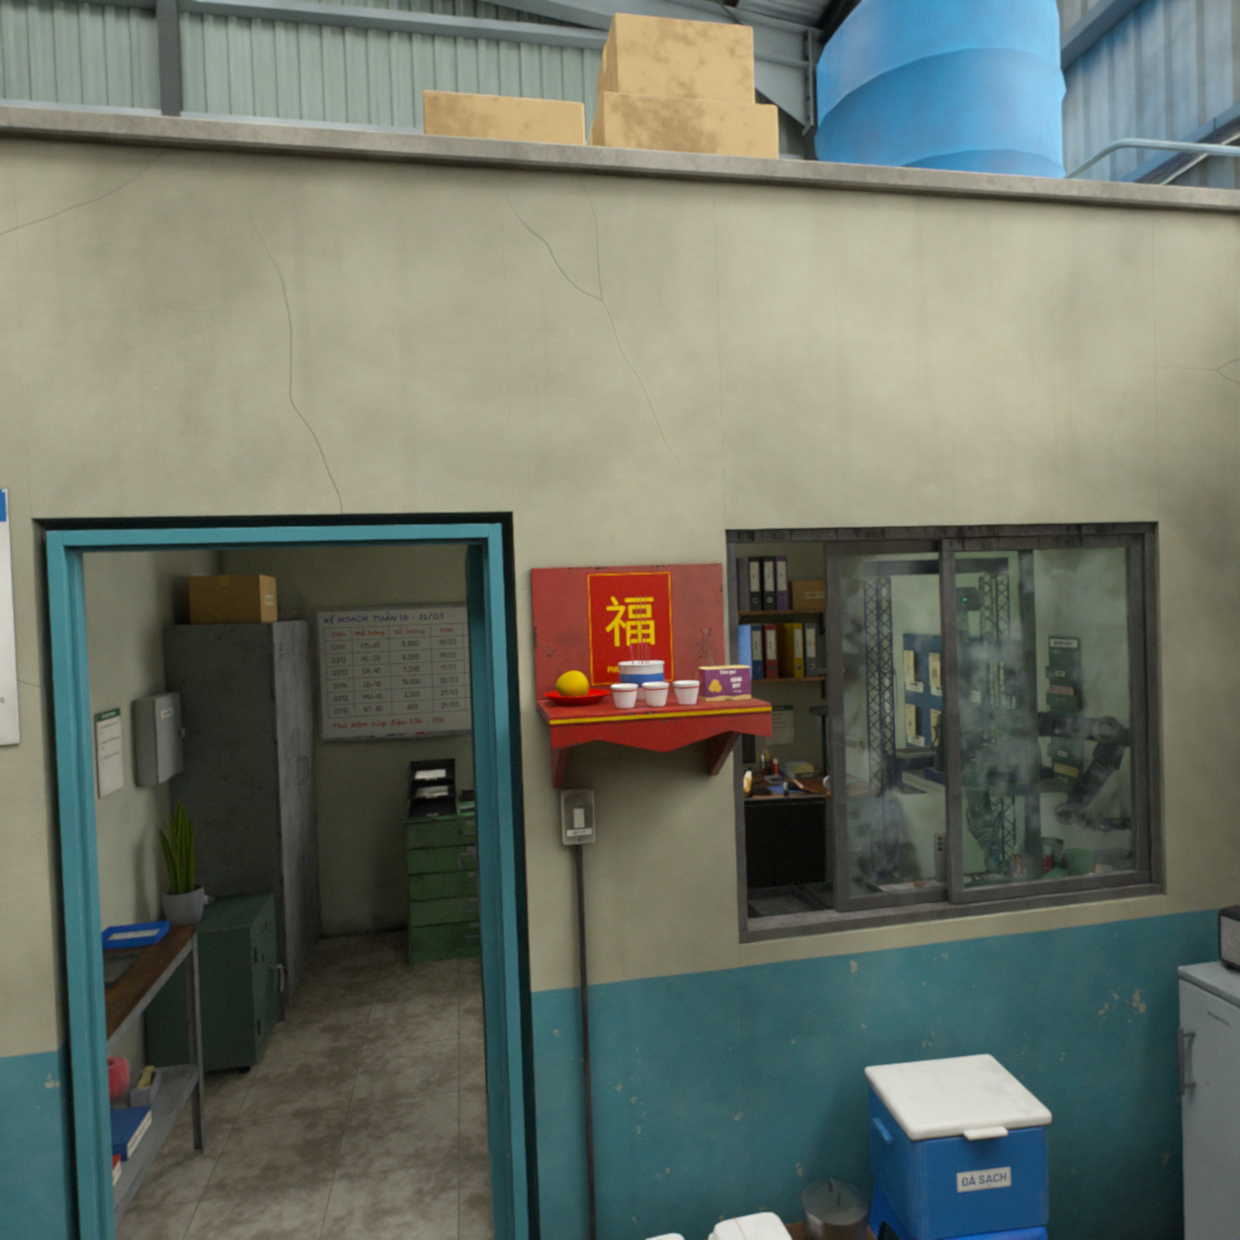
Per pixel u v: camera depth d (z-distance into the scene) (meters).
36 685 1.707
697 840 1.977
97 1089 1.755
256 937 3.393
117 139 1.708
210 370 1.762
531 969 1.907
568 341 1.904
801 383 2.012
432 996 3.945
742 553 5.129
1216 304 2.231
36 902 1.712
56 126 1.674
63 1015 1.755
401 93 4.827
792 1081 2.030
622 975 1.947
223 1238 2.455
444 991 3.992
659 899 1.961
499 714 1.882
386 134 1.795
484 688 1.971
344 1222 2.502
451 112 2.151
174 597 3.798
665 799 1.961
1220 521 2.242
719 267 1.970
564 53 4.986
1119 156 3.060
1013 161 2.513
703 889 1.982
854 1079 2.061
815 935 2.047
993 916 2.128
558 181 1.896
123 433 1.732
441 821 4.305
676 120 2.273
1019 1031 2.146
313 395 1.802
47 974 1.718
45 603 1.748
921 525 2.077
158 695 3.445
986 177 2.065
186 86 4.596
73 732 1.724
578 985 1.928
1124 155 3.036
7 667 1.692
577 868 1.902
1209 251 2.225
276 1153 2.834
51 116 1.673
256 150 1.766
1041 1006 2.158
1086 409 2.161
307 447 1.801
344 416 1.814
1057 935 2.164
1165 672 2.216
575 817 1.884
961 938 2.112
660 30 2.303
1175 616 2.219
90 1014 1.751
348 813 4.709
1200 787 2.241
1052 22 2.607
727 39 2.339
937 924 2.099
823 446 2.025
